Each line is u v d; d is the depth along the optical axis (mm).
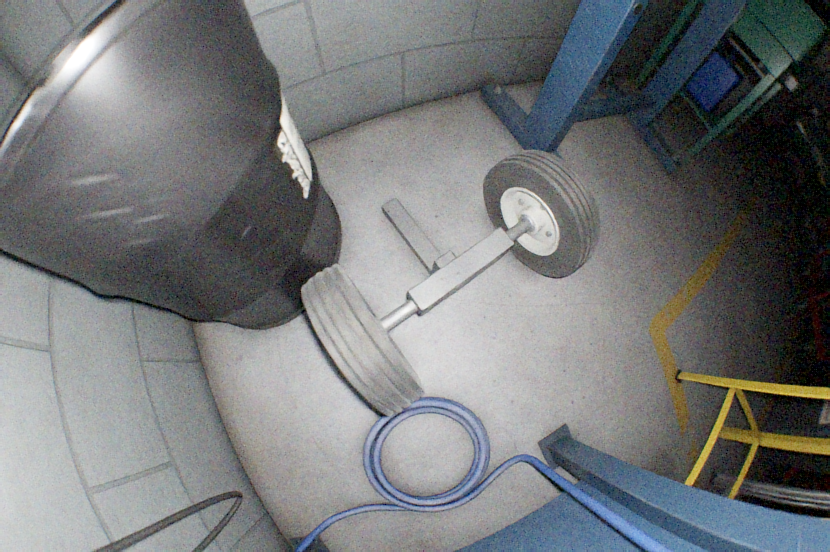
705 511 119
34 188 58
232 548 278
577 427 527
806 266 730
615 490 274
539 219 494
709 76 560
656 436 509
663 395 542
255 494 450
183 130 152
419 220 652
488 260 461
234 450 483
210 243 248
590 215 402
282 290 449
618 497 268
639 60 824
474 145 722
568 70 445
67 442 119
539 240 556
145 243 176
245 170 237
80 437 146
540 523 330
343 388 544
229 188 227
